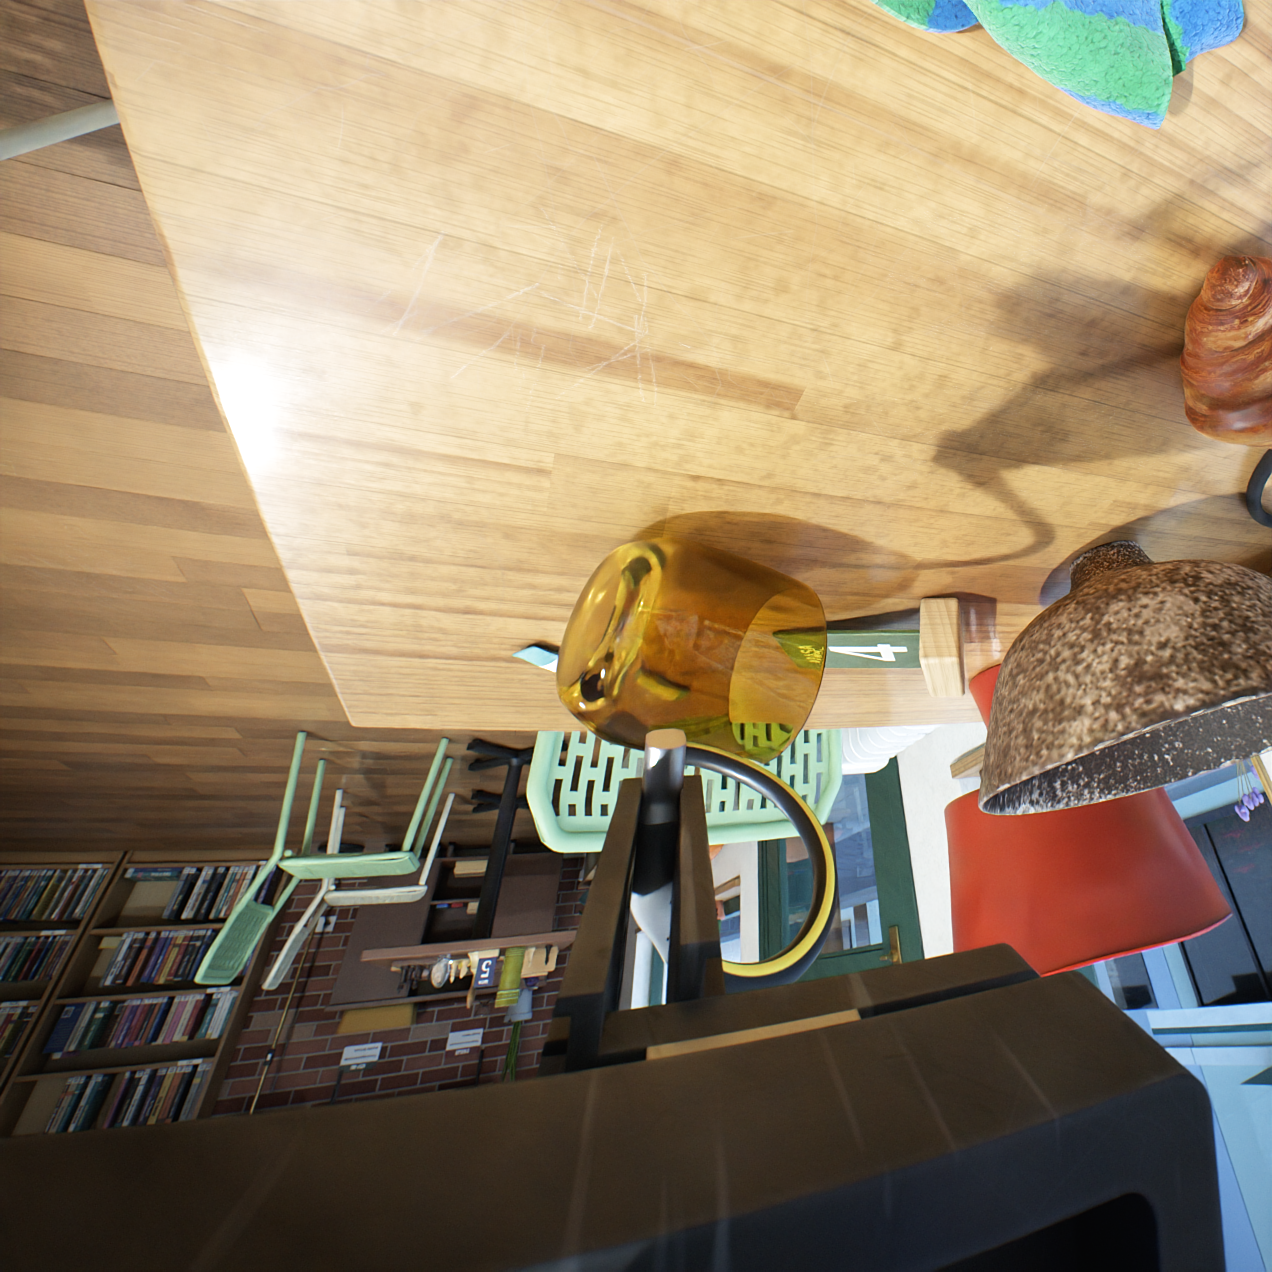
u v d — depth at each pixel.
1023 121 0.152
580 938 0.064
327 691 1.950
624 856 0.086
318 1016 3.212
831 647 0.345
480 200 0.142
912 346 0.200
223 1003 2.937
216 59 0.110
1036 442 0.250
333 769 2.523
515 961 1.974
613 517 0.239
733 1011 0.061
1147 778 0.340
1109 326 0.210
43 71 0.652
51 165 0.723
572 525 0.238
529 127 0.132
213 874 3.276
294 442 0.184
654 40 0.125
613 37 0.123
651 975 3.672
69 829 2.723
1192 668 0.215
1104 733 0.210
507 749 2.569
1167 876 0.318
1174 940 0.291
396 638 0.282
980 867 0.342
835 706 0.453
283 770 2.456
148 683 1.740
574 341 0.176
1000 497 0.276
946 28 0.125
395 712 0.346
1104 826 0.333
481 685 0.334
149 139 0.117
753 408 0.208
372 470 0.198
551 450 0.206
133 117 0.114
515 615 0.282
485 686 0.336
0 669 1.560
